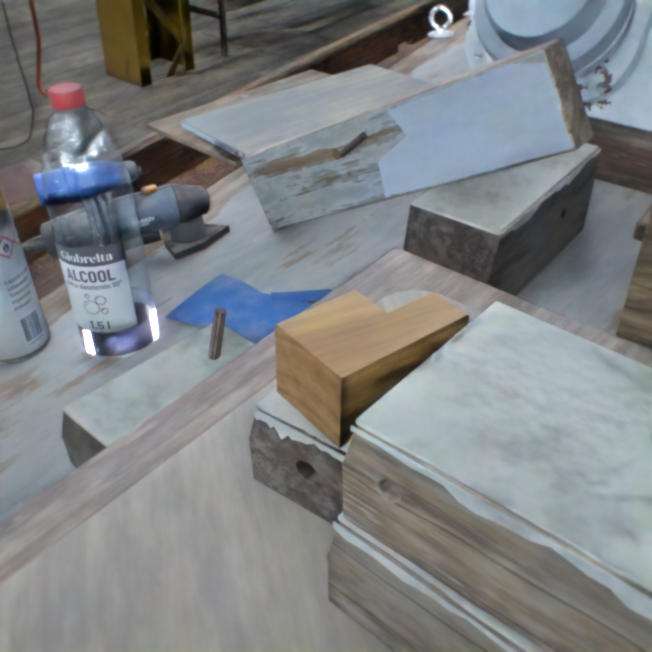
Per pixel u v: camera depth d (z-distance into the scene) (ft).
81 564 1.785
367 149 3.308
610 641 1.224
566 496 1.268
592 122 4.298
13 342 3.051
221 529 1.867
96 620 1.675
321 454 1.770
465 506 1.297
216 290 3.416
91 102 14.112
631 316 3.102
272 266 3.604
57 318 3.367
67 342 3.201
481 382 1.483
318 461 1.789
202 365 2.663
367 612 1.626
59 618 1.678
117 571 1.772
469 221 3.034
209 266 3.630
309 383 1.731
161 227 3.666
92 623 1.670
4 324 3.002
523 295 3.408
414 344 1.717
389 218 3.937
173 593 1.729
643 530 1.217
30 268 6.528
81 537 1.843
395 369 1.718
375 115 3.205
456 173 3.107
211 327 2.832
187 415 2.174
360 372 1.644
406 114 3.114
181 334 3.204
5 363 3.098
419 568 1.463
